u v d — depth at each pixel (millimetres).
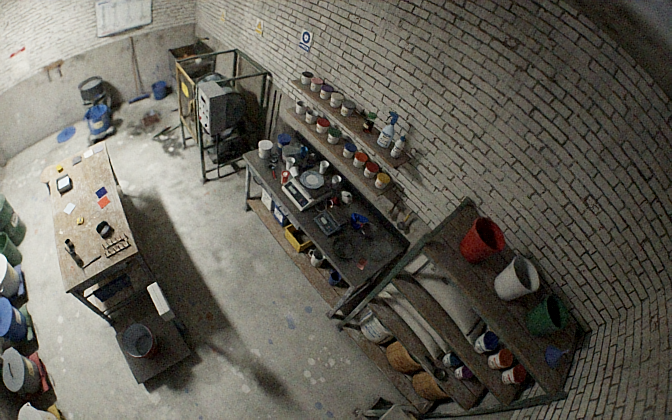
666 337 591
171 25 3393
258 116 3145
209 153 3416
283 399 2149
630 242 976
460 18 1241
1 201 1581
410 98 1764
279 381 2239
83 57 2616
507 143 1407
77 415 1363
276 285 2789
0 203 1566
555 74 1016
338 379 2381
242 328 2437
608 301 1163
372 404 2283
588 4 540
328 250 2186
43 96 2424
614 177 969
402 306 2023
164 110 3893
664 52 291
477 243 1341
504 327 1256
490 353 1579
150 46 3412
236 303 2561
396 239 2430
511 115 1315
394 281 1747
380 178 2075
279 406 2101
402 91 1782
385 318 2042
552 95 1083
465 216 1672
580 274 1297
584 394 923
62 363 1572
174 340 2070
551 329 1143
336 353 2531
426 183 1981
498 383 1455
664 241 781
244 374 2191
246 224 3109
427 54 1515
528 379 1546
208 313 2420
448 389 1795
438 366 1896
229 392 2055
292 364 2364
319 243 2202
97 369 1719
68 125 3150
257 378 2202
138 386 1800
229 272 2725
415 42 1528
